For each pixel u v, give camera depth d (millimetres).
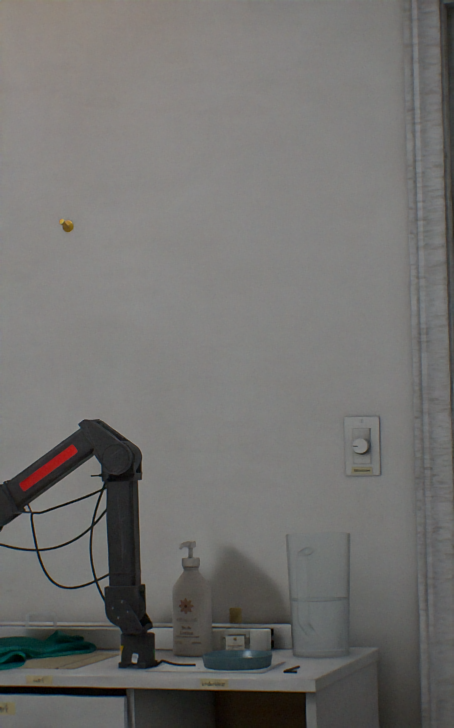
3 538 3635
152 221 3558
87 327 3594
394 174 3408
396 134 3410
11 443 3637
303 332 3453
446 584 3339
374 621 3389
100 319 3586
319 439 3435
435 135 3376
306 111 3467
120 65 3592
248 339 3487
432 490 3350
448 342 3357
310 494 3437
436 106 3377
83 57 3618
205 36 3538
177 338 3533
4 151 3665
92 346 3589
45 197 3633
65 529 3593
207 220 3522
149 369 3549
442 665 3335
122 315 3571
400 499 3382
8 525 3632
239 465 3484
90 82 3611
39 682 3064
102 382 3579
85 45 3617
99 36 3608
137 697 3048
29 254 3639
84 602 3575
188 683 2981
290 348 3460
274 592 3453
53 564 3598
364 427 3403
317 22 3467
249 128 3502
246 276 3493
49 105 3637
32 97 3650
